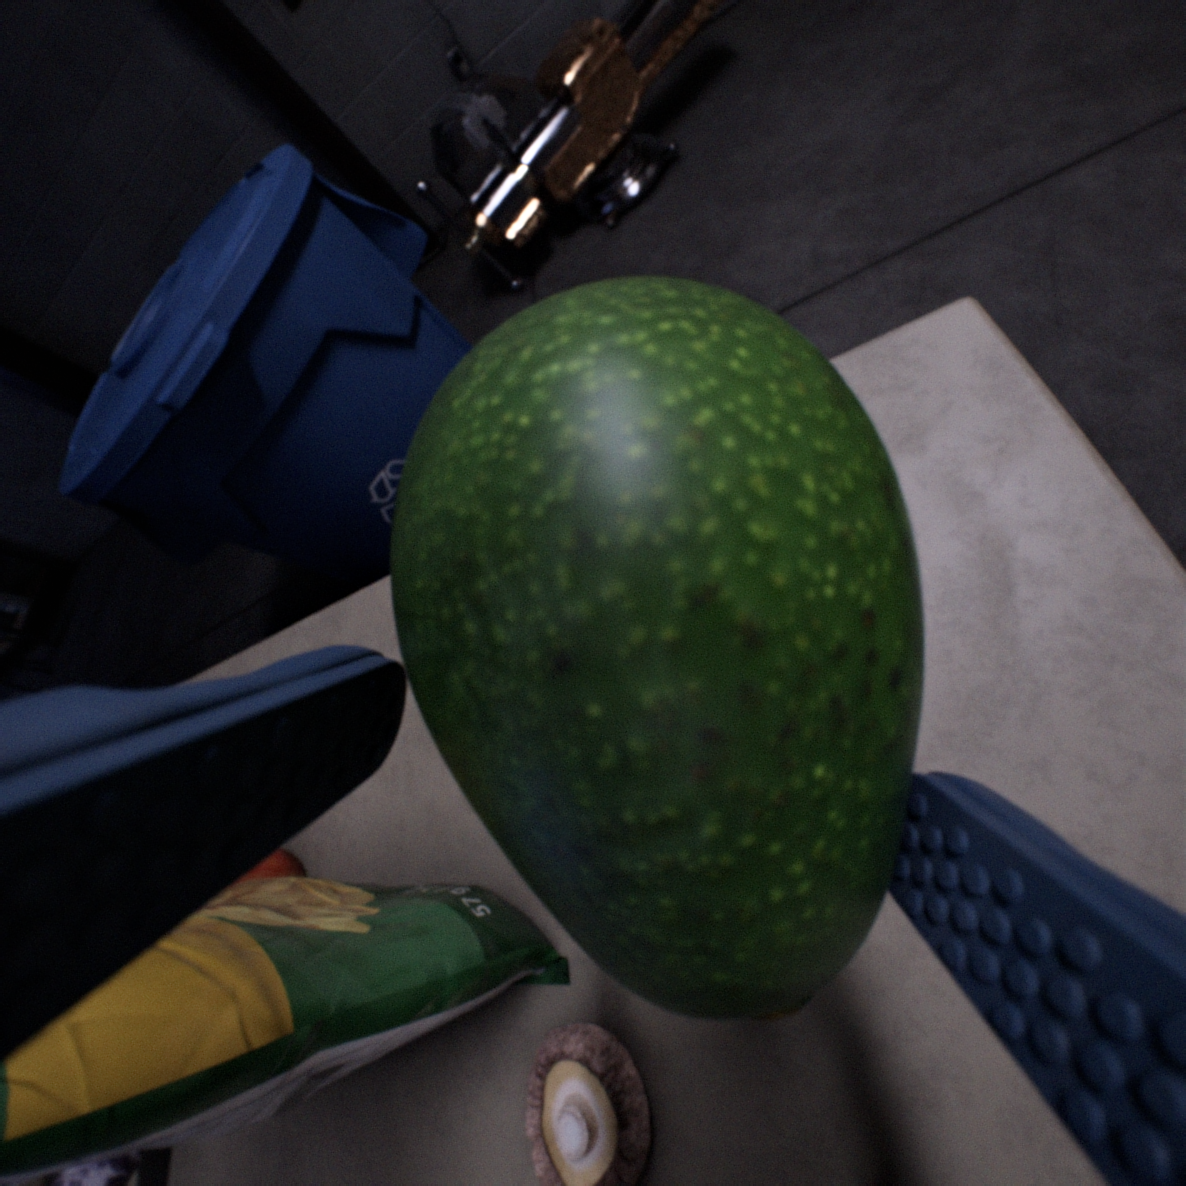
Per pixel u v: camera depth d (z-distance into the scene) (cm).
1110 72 94.3
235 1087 10.9
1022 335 87.7
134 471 66.4
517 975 20.0
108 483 65.3
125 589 320.4
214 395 63.6
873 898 5.0
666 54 143.6
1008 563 17.5
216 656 211.0
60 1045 8.8
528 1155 18.6
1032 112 100.9
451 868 25.4
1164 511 68.7
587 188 169.2
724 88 163.8
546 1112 17.4
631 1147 15.4
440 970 16.7
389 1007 15.0
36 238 212.6
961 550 18.5
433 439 5.2
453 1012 17.0
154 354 66.2
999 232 96.3
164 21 161.0
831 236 118.2
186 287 70.5
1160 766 13.6
